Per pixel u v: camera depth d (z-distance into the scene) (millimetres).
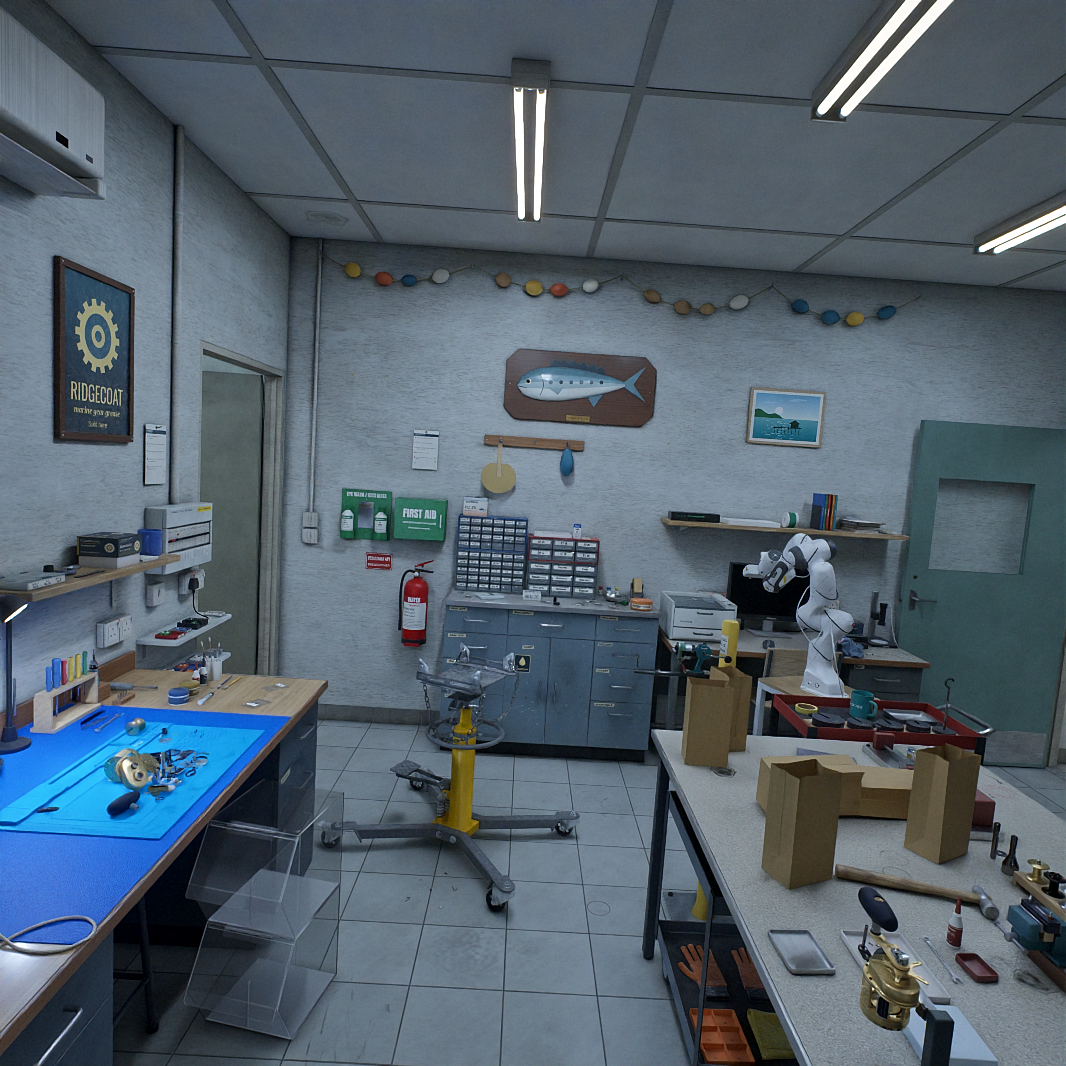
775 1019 2013
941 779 1671
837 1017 1171
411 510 4184
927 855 1691
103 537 2277
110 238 2404
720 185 3003
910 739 2472
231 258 3354
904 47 1849
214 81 2416
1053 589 4276
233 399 4113
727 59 2091
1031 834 1848
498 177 3074
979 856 1719
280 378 4149
